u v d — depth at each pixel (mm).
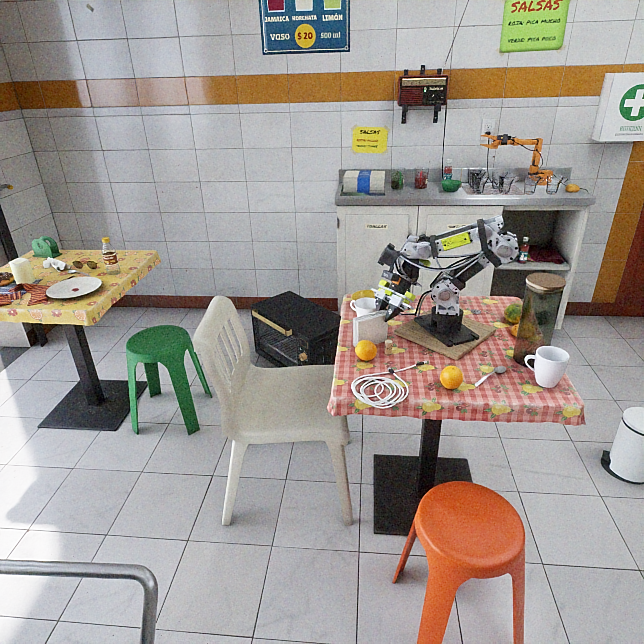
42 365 2945
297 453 2222
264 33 2689
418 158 2932
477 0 2528
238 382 1883
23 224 3058
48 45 2825
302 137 2937
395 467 2118
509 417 1336
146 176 3144
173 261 3419
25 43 2832
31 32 2801
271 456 2210
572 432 2296
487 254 1464
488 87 2715
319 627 1535
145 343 2265
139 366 2907
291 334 2573
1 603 1633
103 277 2203
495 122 2797
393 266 1567
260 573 1704
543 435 2283
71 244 3430
